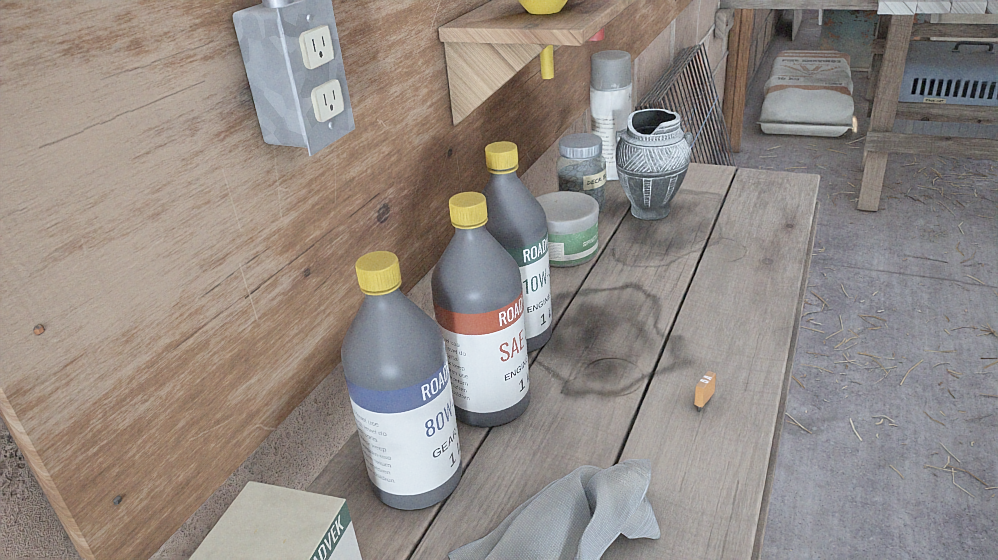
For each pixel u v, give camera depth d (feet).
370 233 2.523
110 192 1.581
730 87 10.801
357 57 2.307
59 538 1.802
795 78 11.532
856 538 5.206
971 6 7.568
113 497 1.708
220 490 2.304
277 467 2.547
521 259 2.548
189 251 1.805
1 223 1.380
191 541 2.222
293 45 1.788
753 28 12.963
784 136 11.671
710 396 2.436
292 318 2.207
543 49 2.654
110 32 1.524
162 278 1.742
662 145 3.362
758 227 3.473
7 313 1.416
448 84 2.867
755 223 3.509
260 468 2.465
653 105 6.161
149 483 1.799
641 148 3.380
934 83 11.558
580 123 4.987
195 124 1.763
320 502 1.806
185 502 1.919
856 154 10.863
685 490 2.151
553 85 3.912
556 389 2.583
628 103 3.871
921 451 5.850
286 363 2.213
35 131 1.412
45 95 1.420
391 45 2.469
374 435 2.018
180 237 1.773
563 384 2.603
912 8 7.778
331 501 1.806
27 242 1.431
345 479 2.293
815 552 5.134
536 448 2.344
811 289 7.926
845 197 9.709
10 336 1.428
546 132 3.922
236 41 1.842
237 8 1.828
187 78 1.721
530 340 2.734
